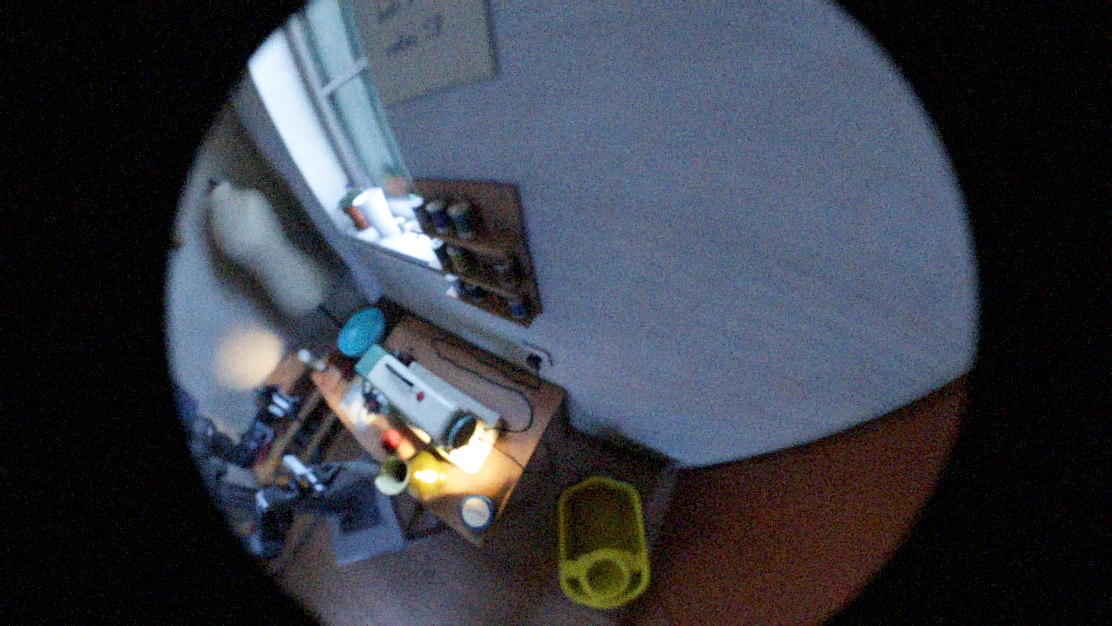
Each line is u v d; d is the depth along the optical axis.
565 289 0.375
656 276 0.278
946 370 0.124
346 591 0.636
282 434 0.833
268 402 0.401
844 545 0.177
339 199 0.656
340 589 0.633
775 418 0.387
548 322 0.481
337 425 1.256
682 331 0.329
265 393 0.398
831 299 0.183
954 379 0.118
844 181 0.114
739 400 0.395
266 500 0.235
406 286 0.753
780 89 0.099
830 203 0.131
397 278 0.739
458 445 0.461
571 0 0.104
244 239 0.519
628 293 0.321
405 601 0.689
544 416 0.722
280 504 0.251
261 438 0.392
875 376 0.202
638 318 0.351
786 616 0.171
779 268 0.195
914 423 0.164
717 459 0.747
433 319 0.897
